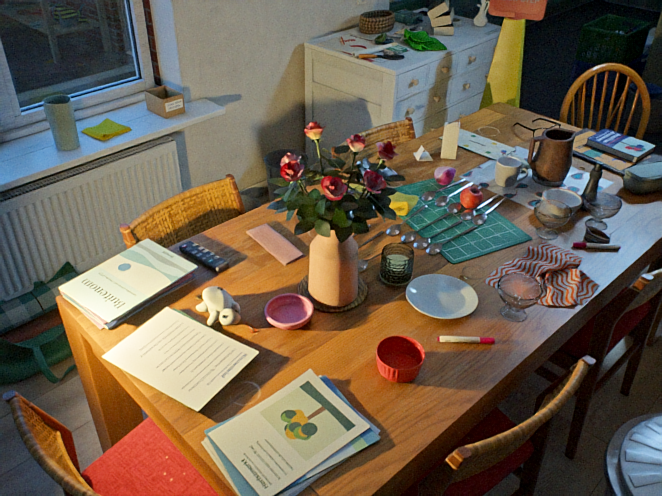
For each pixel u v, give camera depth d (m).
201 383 1.387
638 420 1.673
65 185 2.545
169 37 2.832
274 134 3.501
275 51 3.259
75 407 2.312
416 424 1.325
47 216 2.543
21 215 2.461
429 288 1.693
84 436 2.206
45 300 2.505
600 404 2.362
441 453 1.405
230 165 3.353
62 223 2.611
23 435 1.245
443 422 1.331
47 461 1.194
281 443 1.271
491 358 1.490
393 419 1.335
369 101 3.172
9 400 1.317
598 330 1.867
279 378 1.427
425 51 3.212
